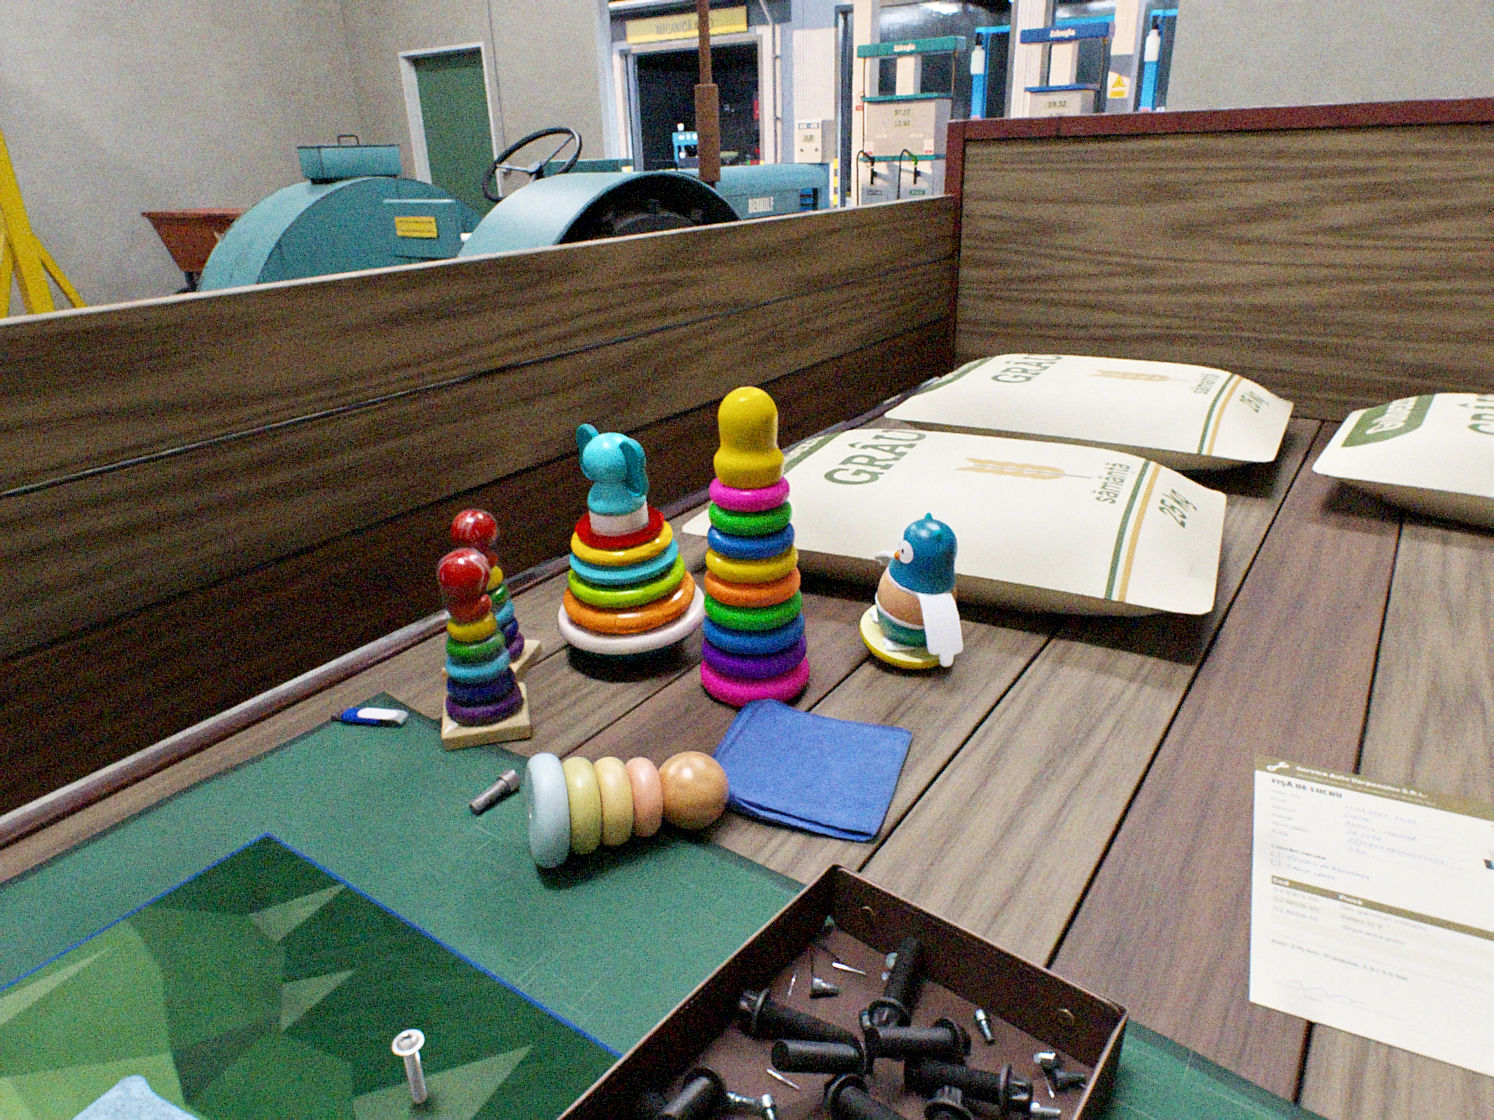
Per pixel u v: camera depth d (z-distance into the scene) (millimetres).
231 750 910
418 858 760
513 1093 566
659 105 28300
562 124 6698
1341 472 1345
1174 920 677
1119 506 1087
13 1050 604
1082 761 853
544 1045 595
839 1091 534
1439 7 3931
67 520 788
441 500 1113
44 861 769
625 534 982
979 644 1057
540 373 1184
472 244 2694
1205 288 1867
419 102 7552
